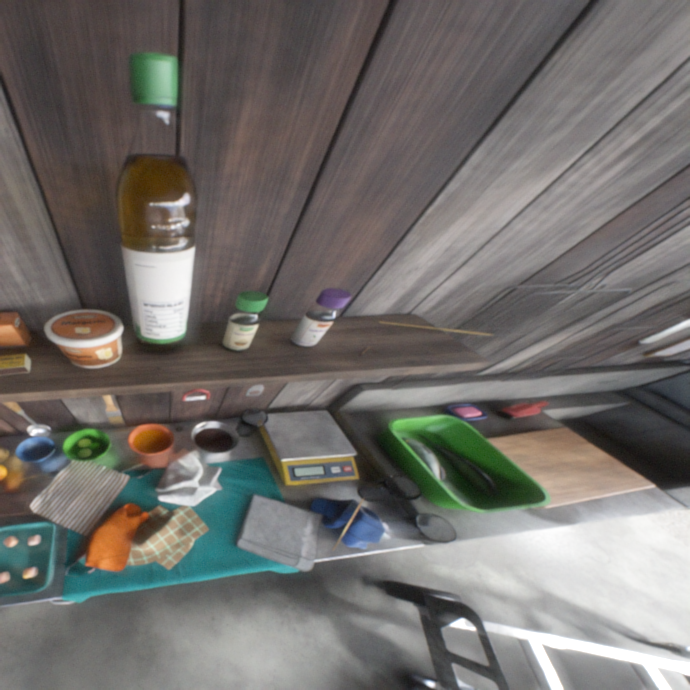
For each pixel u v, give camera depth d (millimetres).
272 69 206
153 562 570
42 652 1025
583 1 194
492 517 638
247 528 613
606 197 331
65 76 198
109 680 979
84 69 196
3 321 347
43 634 1060
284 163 262
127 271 271
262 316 452
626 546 1345
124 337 409
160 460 741
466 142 263
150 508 648
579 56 219
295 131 241
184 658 1024
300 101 224
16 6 171
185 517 633
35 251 312
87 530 610
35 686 964
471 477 681
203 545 596
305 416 777
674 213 362
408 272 402
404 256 376
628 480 682
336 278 397
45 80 199
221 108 222
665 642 1042
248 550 587
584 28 205
